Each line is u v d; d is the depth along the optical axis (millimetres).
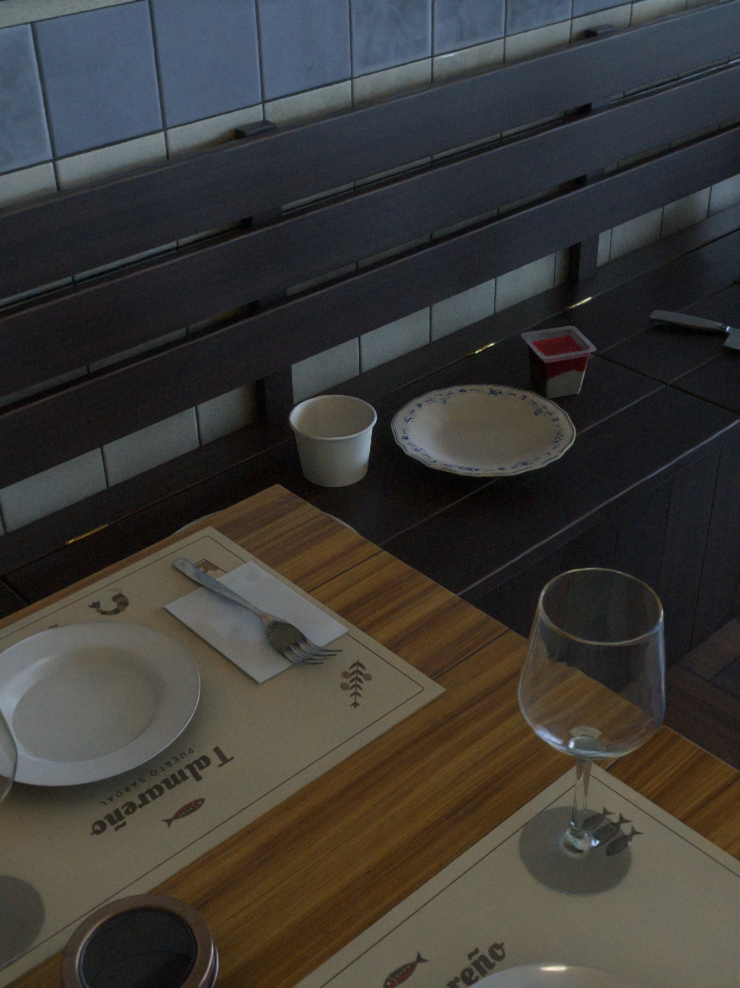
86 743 837
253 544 1034
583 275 2145
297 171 1589
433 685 884
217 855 763
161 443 1680
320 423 1679
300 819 786
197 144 1525
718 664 2009
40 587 1465
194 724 856
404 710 863
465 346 1958
